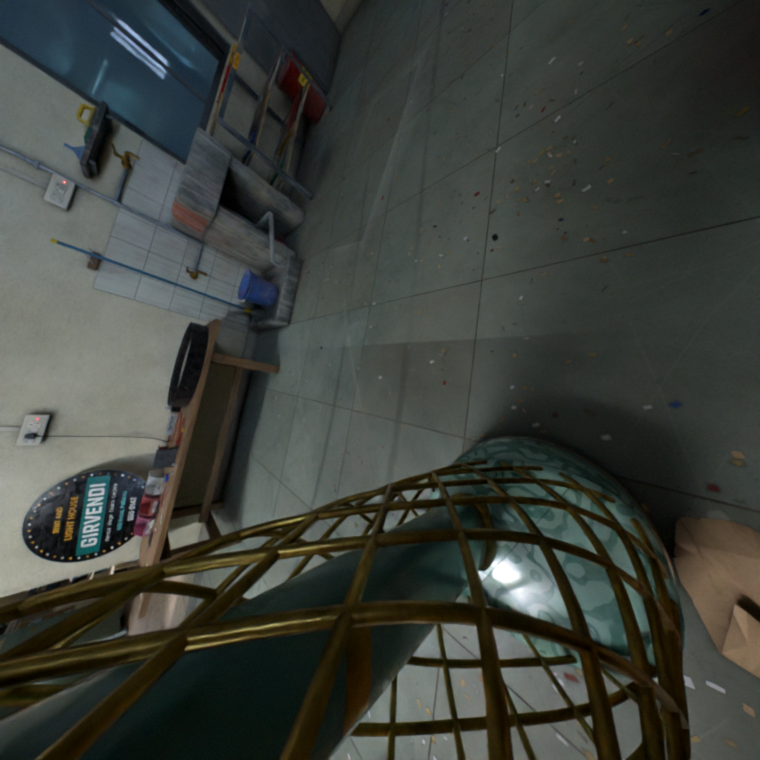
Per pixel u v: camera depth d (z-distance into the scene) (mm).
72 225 1480
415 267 1033
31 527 1399
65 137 1450
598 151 644
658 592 279
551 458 452
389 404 976
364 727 258
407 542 190
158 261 1772
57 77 1431
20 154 1340
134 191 1669
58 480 1473
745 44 499
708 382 444
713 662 385
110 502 1571
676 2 593
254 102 2227
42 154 1393
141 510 1557
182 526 1934
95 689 134
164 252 1795
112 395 1627
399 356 992
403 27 1556
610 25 688
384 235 1236
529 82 832
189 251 1904
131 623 3786
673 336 485
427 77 1258
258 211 2069
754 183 454
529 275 702
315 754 171
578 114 699
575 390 575
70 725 118
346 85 2057
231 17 1966
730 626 370
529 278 700
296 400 1529
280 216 2086
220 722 138
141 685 88
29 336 1381
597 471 434
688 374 462
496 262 781
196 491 1995
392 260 1150
